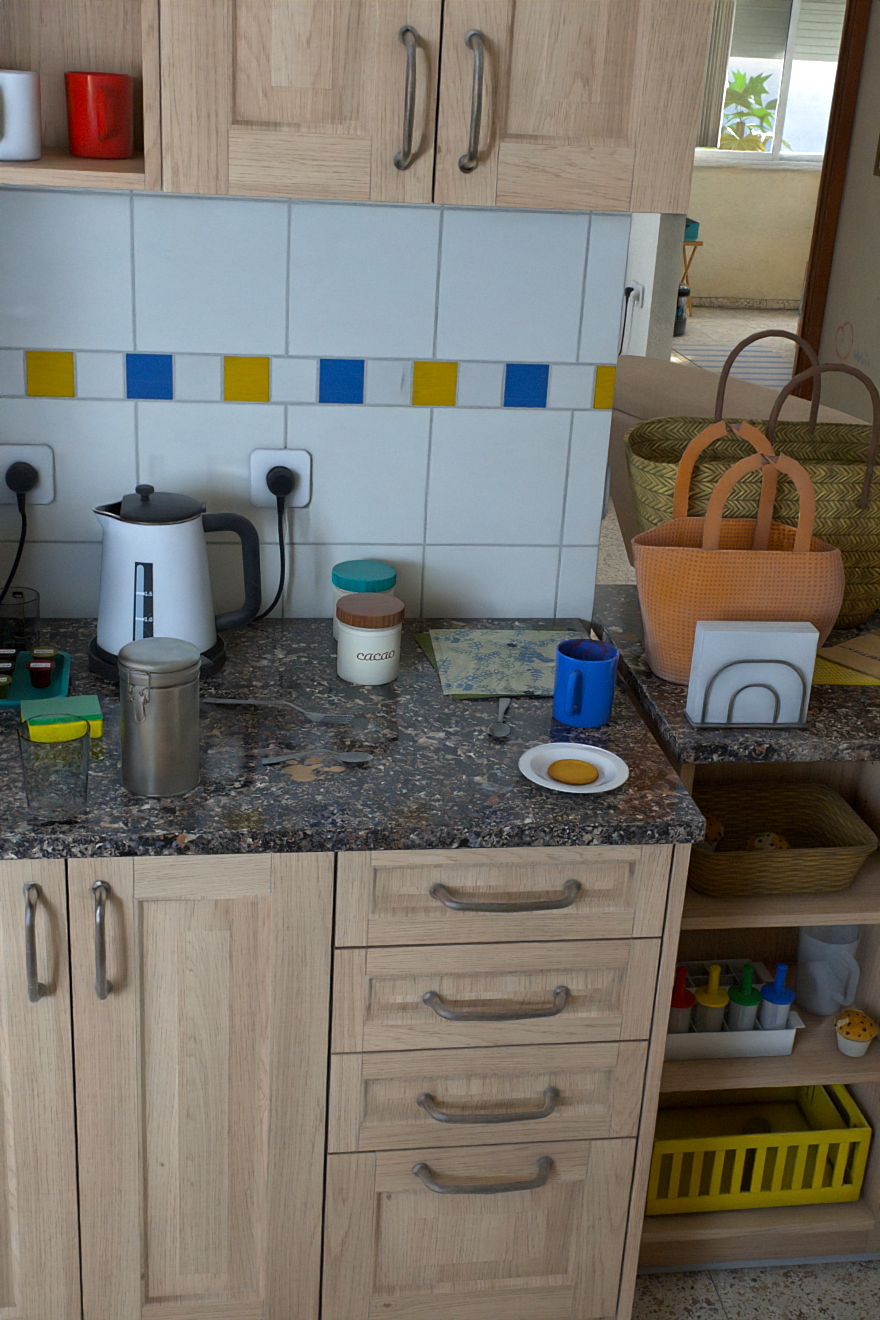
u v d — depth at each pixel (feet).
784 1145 7.402
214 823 5.473
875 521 7.237
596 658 6.511
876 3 22.166
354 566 7.125
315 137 5.592
